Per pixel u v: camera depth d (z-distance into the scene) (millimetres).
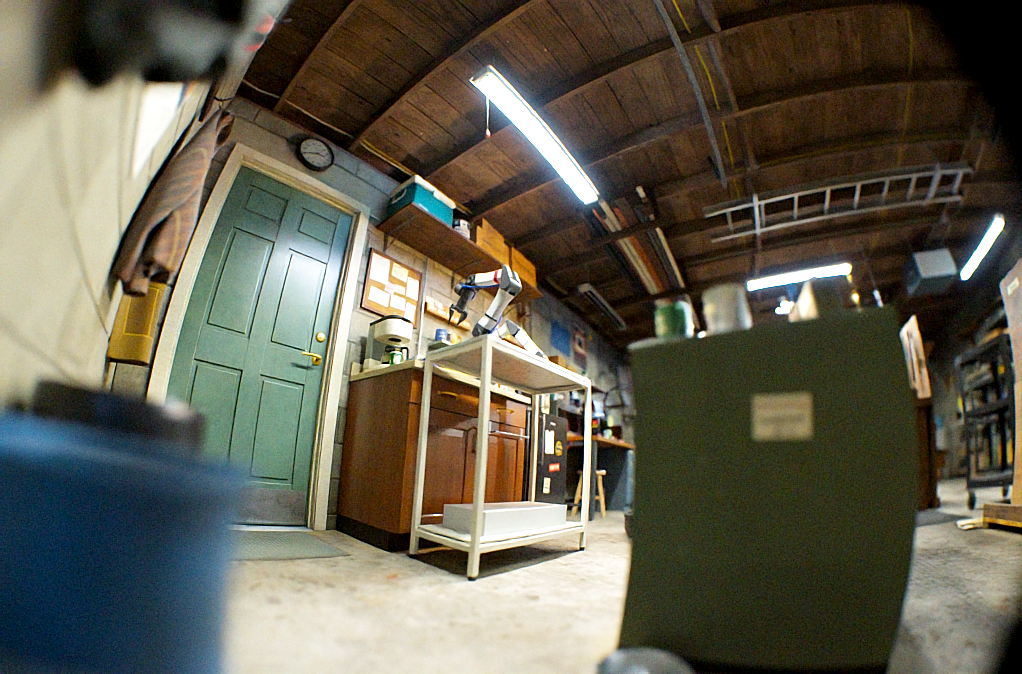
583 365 4479
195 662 167
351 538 1733
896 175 811
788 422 462
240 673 452
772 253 2582
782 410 475
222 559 214
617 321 3923
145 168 645
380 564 1321
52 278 348
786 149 1442
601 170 2278
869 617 236
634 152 2024
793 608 365
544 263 3702
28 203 203
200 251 1494
